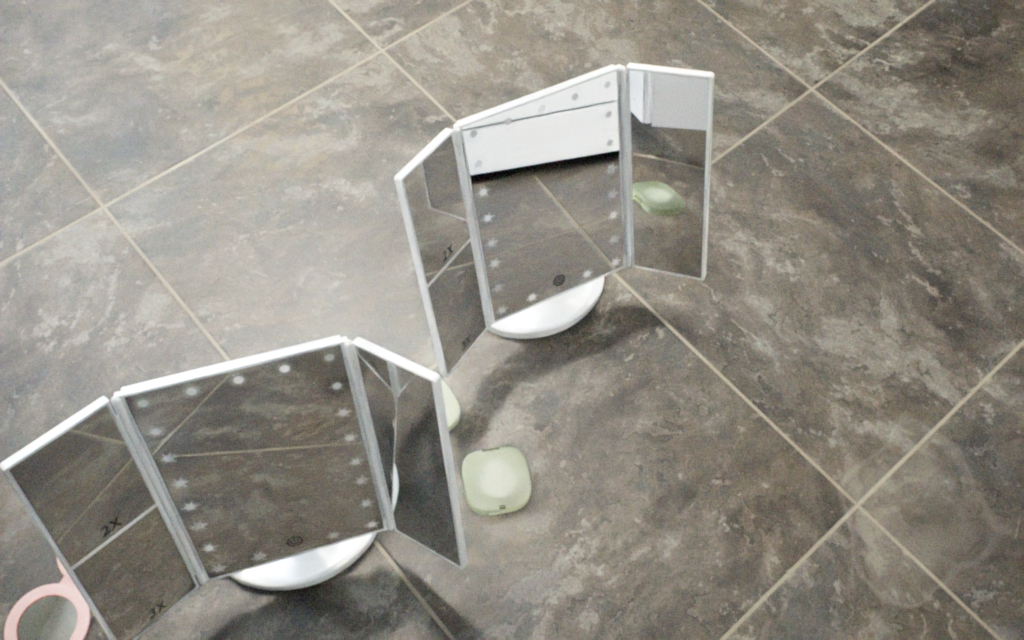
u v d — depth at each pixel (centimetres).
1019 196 121.2
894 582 96.4
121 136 117.9
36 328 104.6
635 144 94.8
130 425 72.5
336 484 84.1
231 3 129.8
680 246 101.1
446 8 131.7
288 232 112.6
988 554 98.4
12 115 118.4
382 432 79.8
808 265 114.4
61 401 100.7
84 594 76.1
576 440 101.8
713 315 110.3
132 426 72.7
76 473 70.8
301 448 79.9
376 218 114.2
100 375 102.4
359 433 80.9
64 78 121.7
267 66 124.8
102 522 74.6
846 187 120.5
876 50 132.3
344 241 112.4
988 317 112.3
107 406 70.5
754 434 103.3
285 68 124.8
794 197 119.3
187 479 78.2
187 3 129.3
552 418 102.9
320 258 111.1
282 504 83.5
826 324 110.6
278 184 115.8
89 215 112.1
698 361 107.3
